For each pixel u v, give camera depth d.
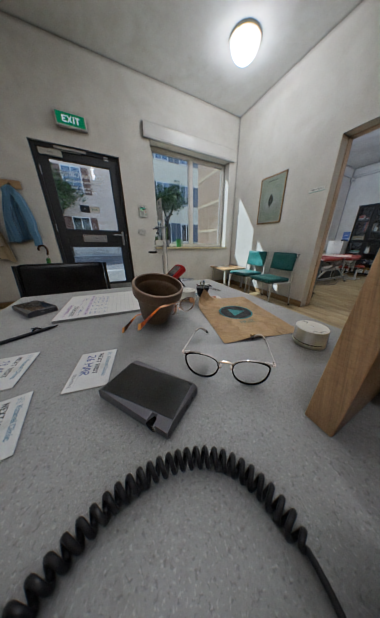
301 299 2.535
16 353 0.293
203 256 3.585
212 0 1.565
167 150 2.808
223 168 3.339
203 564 0.103
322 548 0.108
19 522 0.117
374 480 0.140
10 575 0.098
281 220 2.624
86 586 0.096
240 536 0.113
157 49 1.967
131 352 0.299
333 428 0.169
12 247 2.219
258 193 2.930
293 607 0.091
